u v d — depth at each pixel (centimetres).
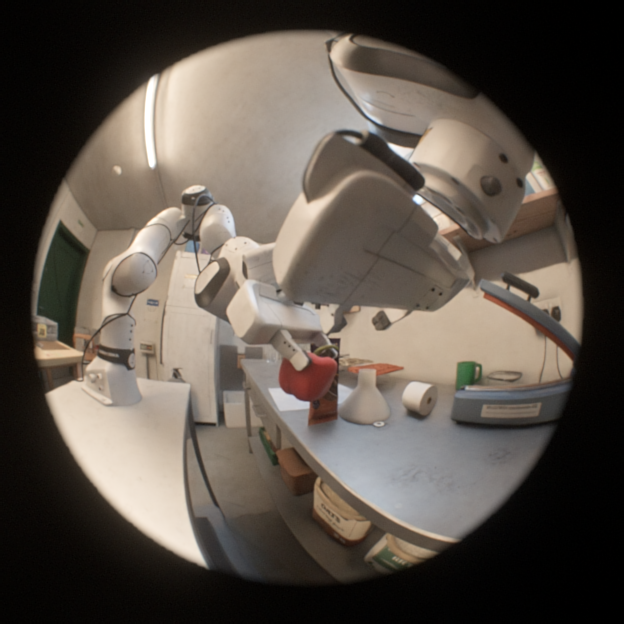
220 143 80.8
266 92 43.1
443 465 11.4
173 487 7.6
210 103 40.0
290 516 37.5
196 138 67.6
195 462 77.5
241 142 84.9
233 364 209.0
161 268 176.6
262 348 230.9
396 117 6.7
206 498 44.9
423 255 8.9
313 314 32.7
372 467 16.4
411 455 16.8
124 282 23.1
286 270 7.4
